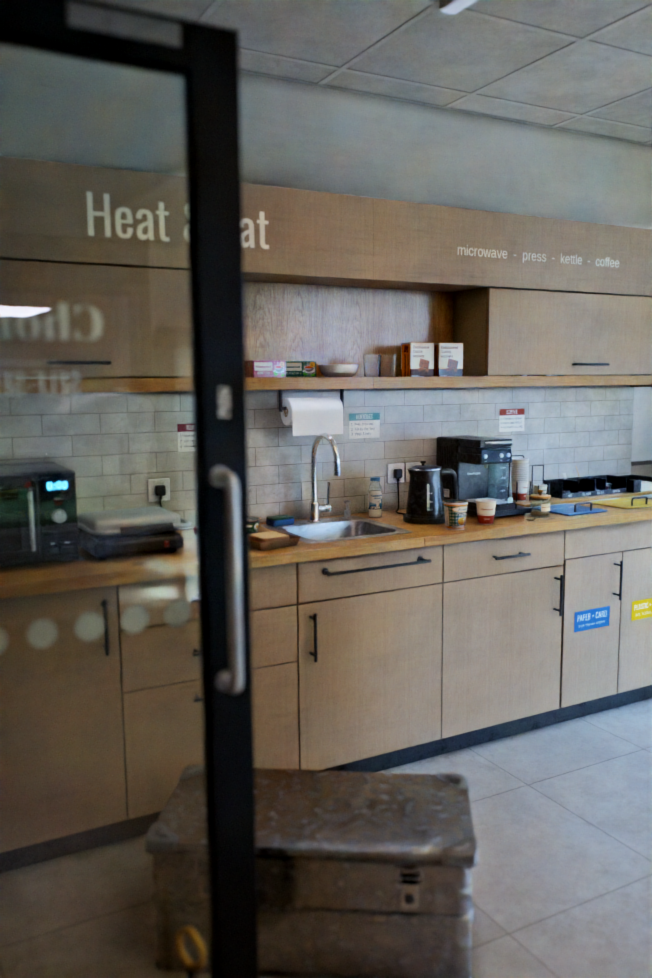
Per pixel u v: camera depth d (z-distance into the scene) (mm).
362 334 3441
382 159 3397
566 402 4011
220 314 1525
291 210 2963
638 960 2090
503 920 2249
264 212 2915
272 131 3158
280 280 3162
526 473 3704
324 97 3244
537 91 3313
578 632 3432
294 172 3220
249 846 1685
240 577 1534
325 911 2004
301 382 3060
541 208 3819
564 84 3236
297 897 2012
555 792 2944
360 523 3316
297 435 3168
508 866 2499
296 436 3340
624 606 3546
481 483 3517
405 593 2990
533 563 3269
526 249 3487
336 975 2029
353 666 2920
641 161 4082
